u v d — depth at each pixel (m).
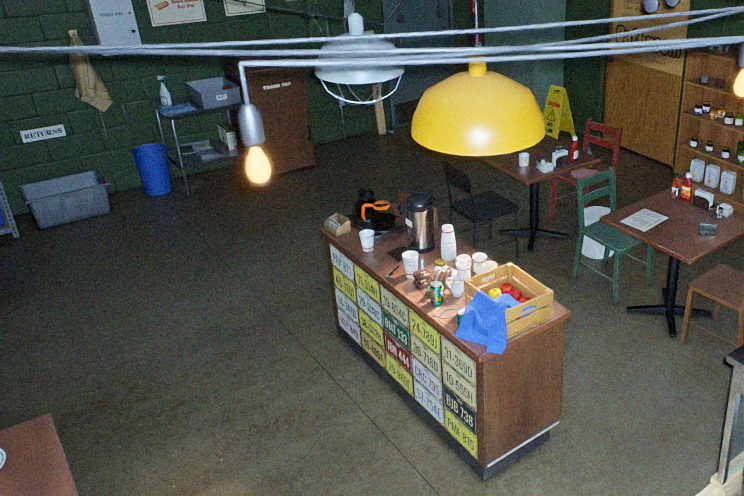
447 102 1.915
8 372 4.658
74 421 4.273
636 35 7.541
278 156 7.273
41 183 6.473
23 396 4.463
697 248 4.599
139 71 6.730
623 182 7.333
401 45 8.381
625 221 4.912
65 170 6.629
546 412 4.017
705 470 3.968
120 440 4.139
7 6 5.987
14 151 6.344
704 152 6.842
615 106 8.057
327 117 8.073
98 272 5.698
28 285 5.534
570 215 6.657
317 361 4.744
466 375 3.700
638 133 7.903
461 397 3.810
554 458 4.022
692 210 5.082
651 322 5.173
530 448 4.051
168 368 4.683
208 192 6.990
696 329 5.109
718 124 6.600
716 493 2.450
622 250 5.183
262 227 6.374
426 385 4.105
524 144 1.944
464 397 3.784
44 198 6.189
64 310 5.248
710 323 5.176
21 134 6.331
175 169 7.223
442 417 4.056
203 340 4.940
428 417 4.209
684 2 6.976
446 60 1.119
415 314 3.965
